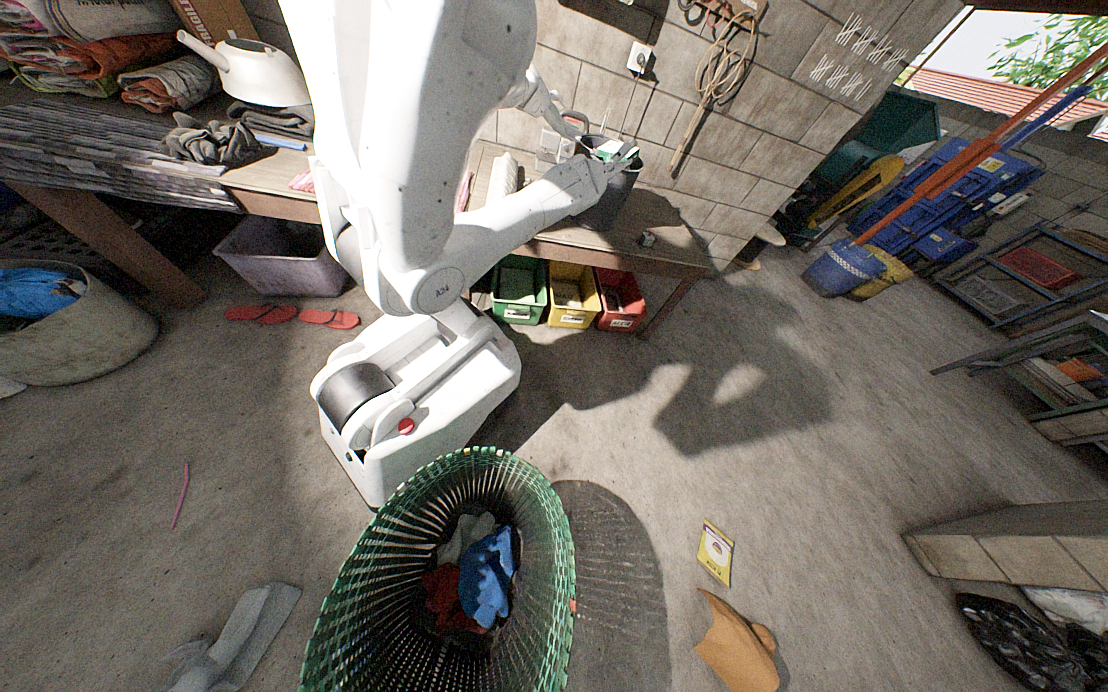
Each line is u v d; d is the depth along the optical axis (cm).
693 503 113.3
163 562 67.9
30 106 68.2
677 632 86.6
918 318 320.7
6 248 87.4
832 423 167.1
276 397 96.1
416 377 72.0
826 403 177.3
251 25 94.9
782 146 154.4
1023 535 101.2
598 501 103.9
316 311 118.7
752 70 125.4
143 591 64.6
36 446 74.0
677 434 131.9
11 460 71.3
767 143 152.1
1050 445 222.8
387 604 63.6
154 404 86.0
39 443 74.4
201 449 82.5
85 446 76.4
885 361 234.0
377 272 42.3
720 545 103.6
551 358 139.2
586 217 105.7
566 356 142.7
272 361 102.9
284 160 83.8
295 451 88.3
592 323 163.5
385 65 18.9
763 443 142.9
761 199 180.7
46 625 58.8
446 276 31.8
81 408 80.9
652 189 161.6
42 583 61.7
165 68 81.5
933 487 157.0
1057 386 235.3
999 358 256.8
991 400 243.2
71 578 63.1
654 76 122.9
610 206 101.2
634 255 109.7
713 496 117.6
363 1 26.0
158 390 88.4
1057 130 357.1
